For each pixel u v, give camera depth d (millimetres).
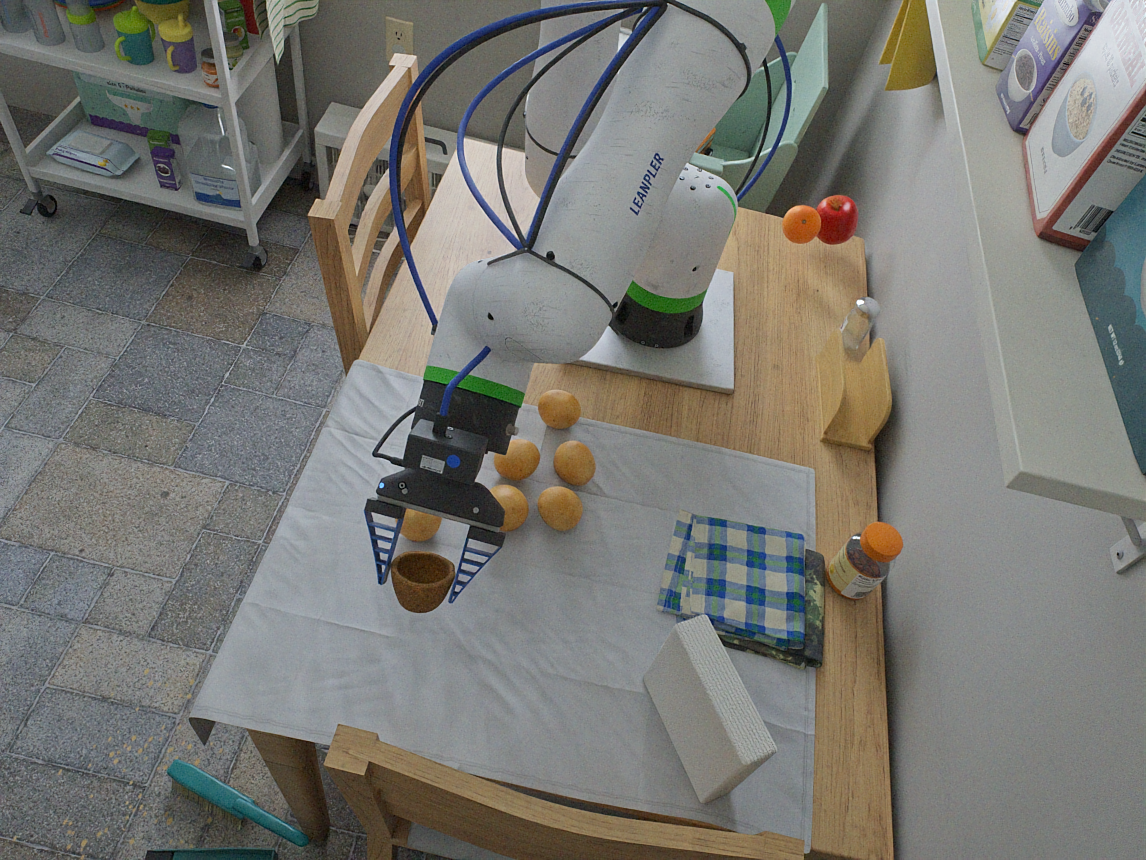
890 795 958
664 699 939
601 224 720
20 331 2041
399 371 1199
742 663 1022
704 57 748
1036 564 817
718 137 2009
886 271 1450
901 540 1031
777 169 1664
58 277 2158
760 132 1967
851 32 1941
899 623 1078
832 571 1092
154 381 2020
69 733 1540
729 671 850
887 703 1057
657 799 912
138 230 2299
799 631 1034
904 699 1016
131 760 1531
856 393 1310
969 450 1005
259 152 2275
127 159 2197
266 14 1881
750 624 1034
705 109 763
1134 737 639
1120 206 576
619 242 727
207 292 2210
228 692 902
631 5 743
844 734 991
